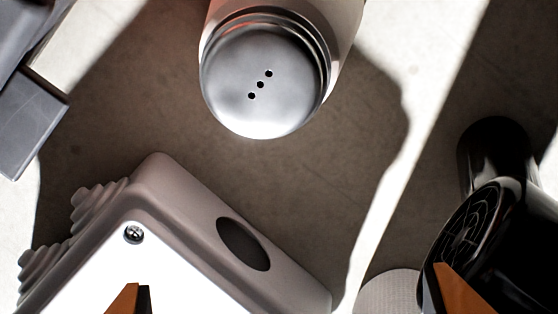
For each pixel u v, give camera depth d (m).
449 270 0.228
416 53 0.459
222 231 0.492
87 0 0.463
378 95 0.467
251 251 0.494
